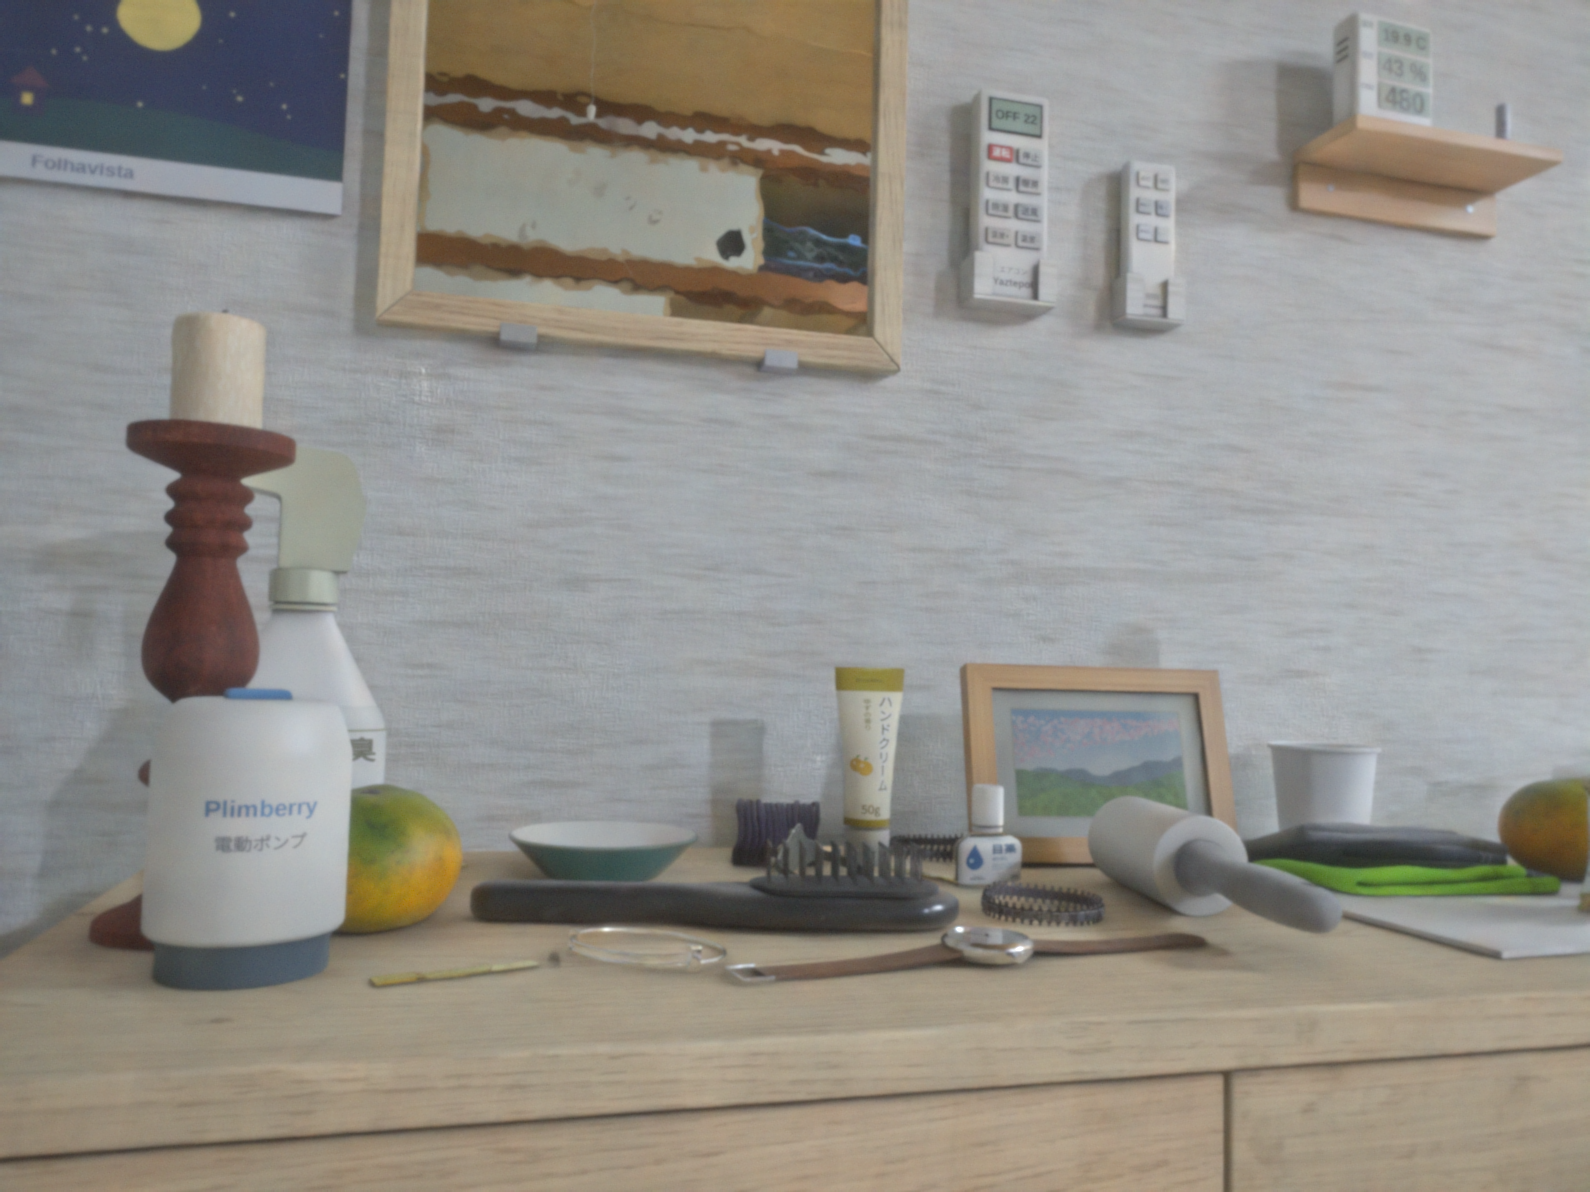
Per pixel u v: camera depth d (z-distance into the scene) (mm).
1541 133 1096
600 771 840
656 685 854
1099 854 724
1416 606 1032
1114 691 837
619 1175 400
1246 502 992
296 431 798
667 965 490
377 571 808
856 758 783
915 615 909
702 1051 405
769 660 877
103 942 512
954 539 921
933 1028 428
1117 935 590
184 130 783
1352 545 1018
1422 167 1016
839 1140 420
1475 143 977
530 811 826
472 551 825
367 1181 379
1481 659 1048
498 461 833
